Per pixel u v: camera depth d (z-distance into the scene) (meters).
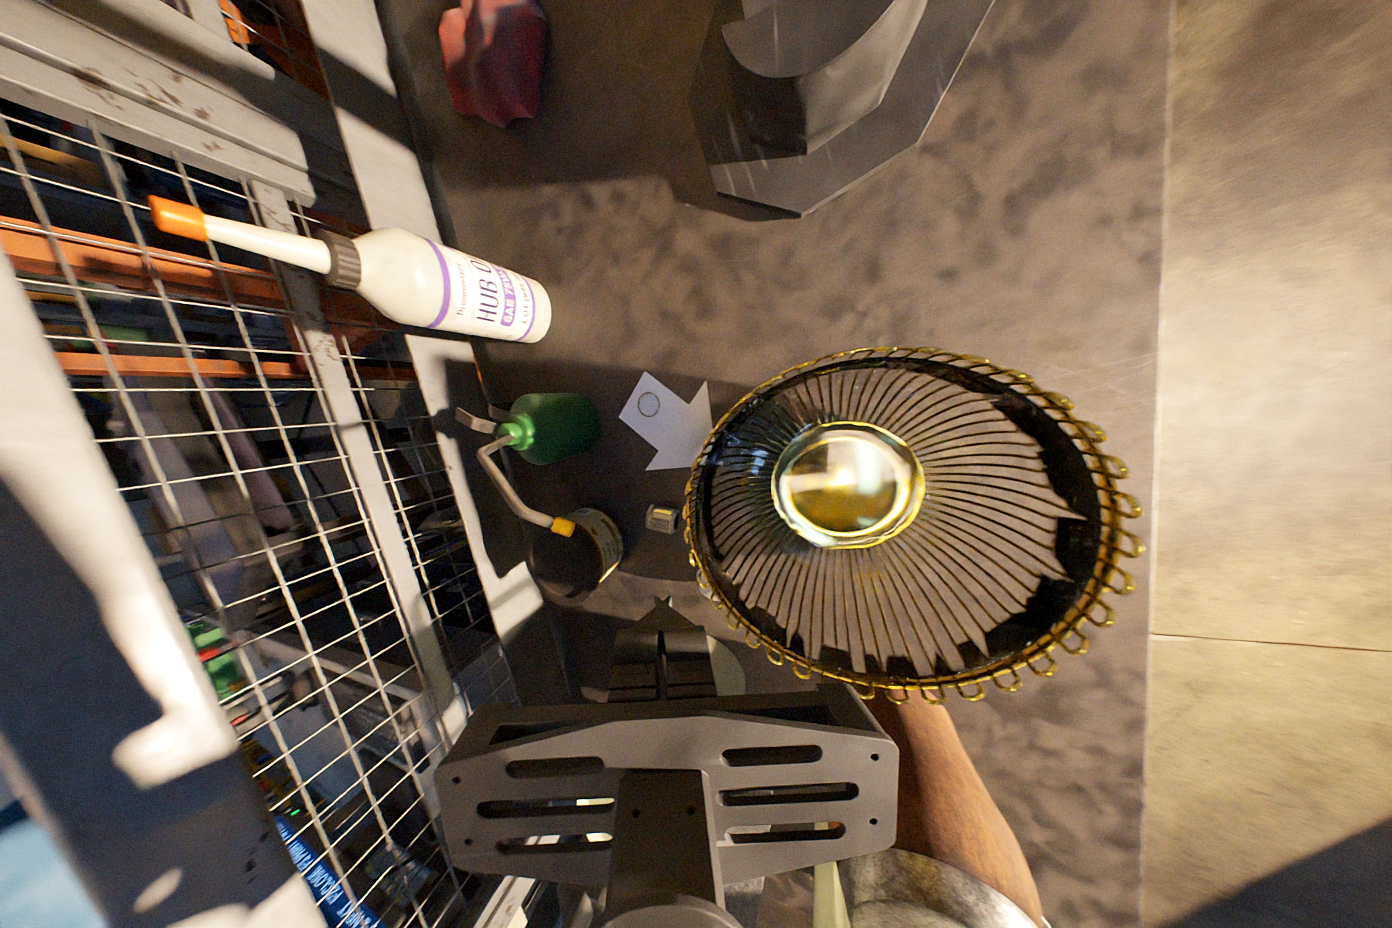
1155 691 0.923
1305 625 0.784
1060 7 0.212
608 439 0.438
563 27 0.343
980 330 0.262
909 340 0.282
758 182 0.294
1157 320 0.224
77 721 0.086
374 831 0.725
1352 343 0.676
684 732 0.103
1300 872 0.883
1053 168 0.228
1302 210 0.666
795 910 1.690
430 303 0.302
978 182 0.244
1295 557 0.768
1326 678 0.789
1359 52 0.607
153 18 0.362
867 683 0.241
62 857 0.084
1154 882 1.024
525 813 0.109
